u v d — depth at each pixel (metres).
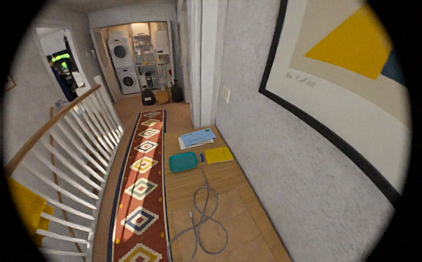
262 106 0.364
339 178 0.160
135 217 0.909
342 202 0.149
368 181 0.107
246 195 0.448
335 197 0.165
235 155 0.625
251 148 0.466
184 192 0.451
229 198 0.435
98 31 1.848
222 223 0.360
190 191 0.456
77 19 1.313
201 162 0.579
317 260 0.171
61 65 2.280
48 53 1.954
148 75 3.425
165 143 0.674
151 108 2.659
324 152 0.192
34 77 0.746
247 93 0.430
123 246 0.692
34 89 0.769
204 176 0.510
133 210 0.957
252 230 0.338
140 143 1.707
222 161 0.582
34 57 0.689
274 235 0.320
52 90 1.068
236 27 0.393
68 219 0.971
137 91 3.492
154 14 2.142
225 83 0.597
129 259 0.623
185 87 2.629
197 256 0.275
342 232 0.135
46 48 1.835
